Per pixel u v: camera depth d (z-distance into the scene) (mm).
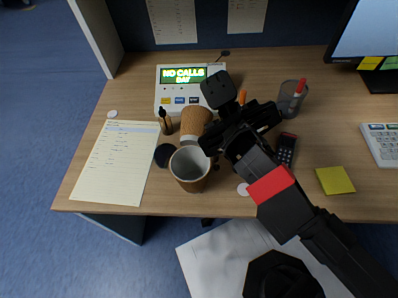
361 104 703
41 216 1351
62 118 1837
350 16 588
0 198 1445
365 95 724
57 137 1718
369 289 217
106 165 640
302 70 821
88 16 706
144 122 726
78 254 1208
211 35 898
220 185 578
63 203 583
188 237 1215
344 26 611
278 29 863
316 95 741
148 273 1128
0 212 1388
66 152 1625
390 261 1079
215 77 309
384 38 632
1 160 1628
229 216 539
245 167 271
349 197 535
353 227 1180
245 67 857
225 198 557
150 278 1115
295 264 611
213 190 572
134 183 599
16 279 1159
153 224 1271
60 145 1669
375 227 1172
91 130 727
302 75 805
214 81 310
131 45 956
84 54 2388
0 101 2030
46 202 1403
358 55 681
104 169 632
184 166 577
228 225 694
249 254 642
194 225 1250
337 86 758
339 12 799
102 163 645
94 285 1116
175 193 575
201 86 314
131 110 767
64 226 1304
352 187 538
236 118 324
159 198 570
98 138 702
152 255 1176
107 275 1137
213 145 401
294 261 615
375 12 576
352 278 220
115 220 901
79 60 2327
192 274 623
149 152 655
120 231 948
